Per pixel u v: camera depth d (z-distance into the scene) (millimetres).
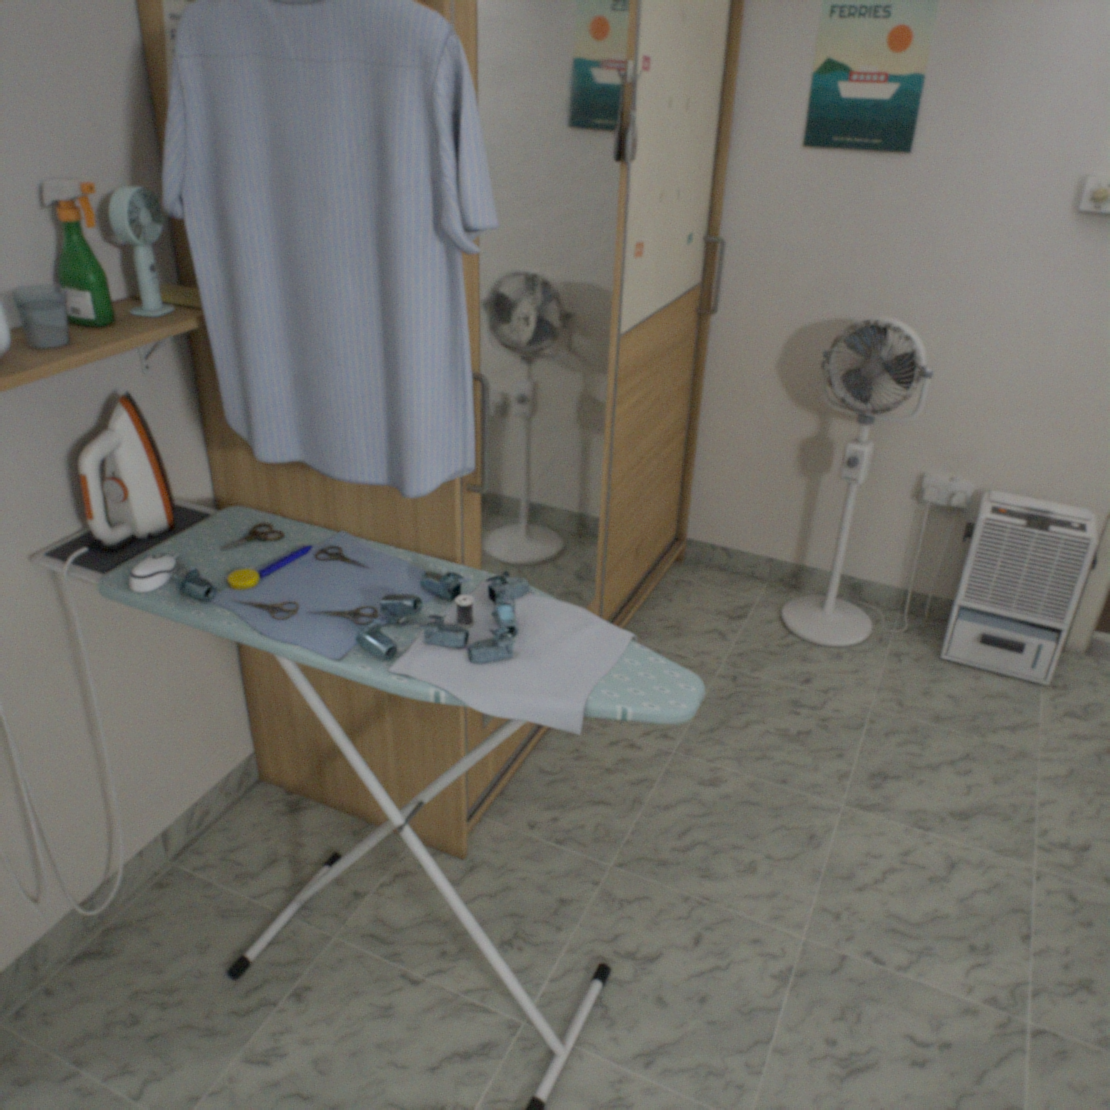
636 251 2410
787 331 2993
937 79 2540
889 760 2561
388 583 1579
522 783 2442
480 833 2288
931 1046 1839
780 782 2473
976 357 2791
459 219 1280
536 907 2101
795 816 2368
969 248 2678
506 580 1524
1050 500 2873
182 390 1905
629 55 2038
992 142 2547
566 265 1989
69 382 1665
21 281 1540
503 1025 1852
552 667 1386
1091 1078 1792
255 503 1999
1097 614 2953
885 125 2628
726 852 2258
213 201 1469
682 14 2324
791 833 2317
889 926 2084
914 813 2389
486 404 1717
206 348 1871
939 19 2482
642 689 1347
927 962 2006
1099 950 2045
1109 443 2738
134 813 2059
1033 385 2758
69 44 1521
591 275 2121
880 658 2979
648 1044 1826
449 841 2204
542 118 1748
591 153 1974
